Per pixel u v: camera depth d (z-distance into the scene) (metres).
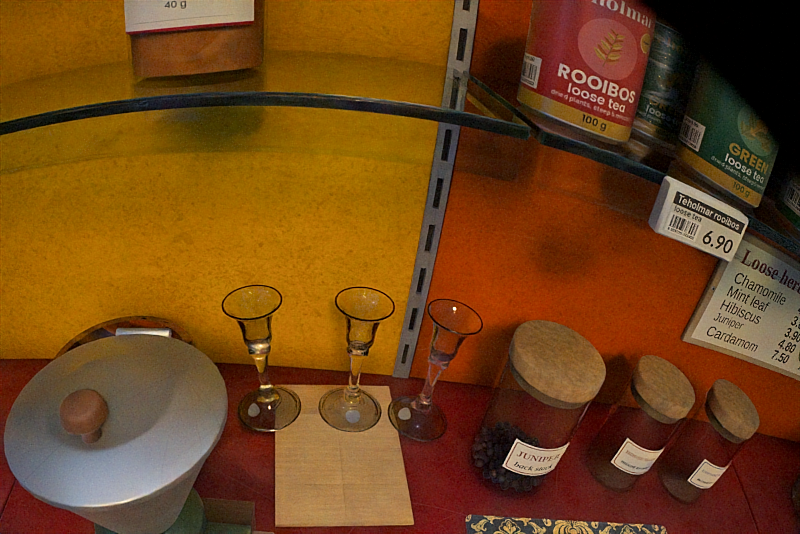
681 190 0.183
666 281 0.434
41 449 0.210
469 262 0.468
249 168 0.410
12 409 0.229
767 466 0.544
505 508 0.495
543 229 0.423
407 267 0.482
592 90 0.181
